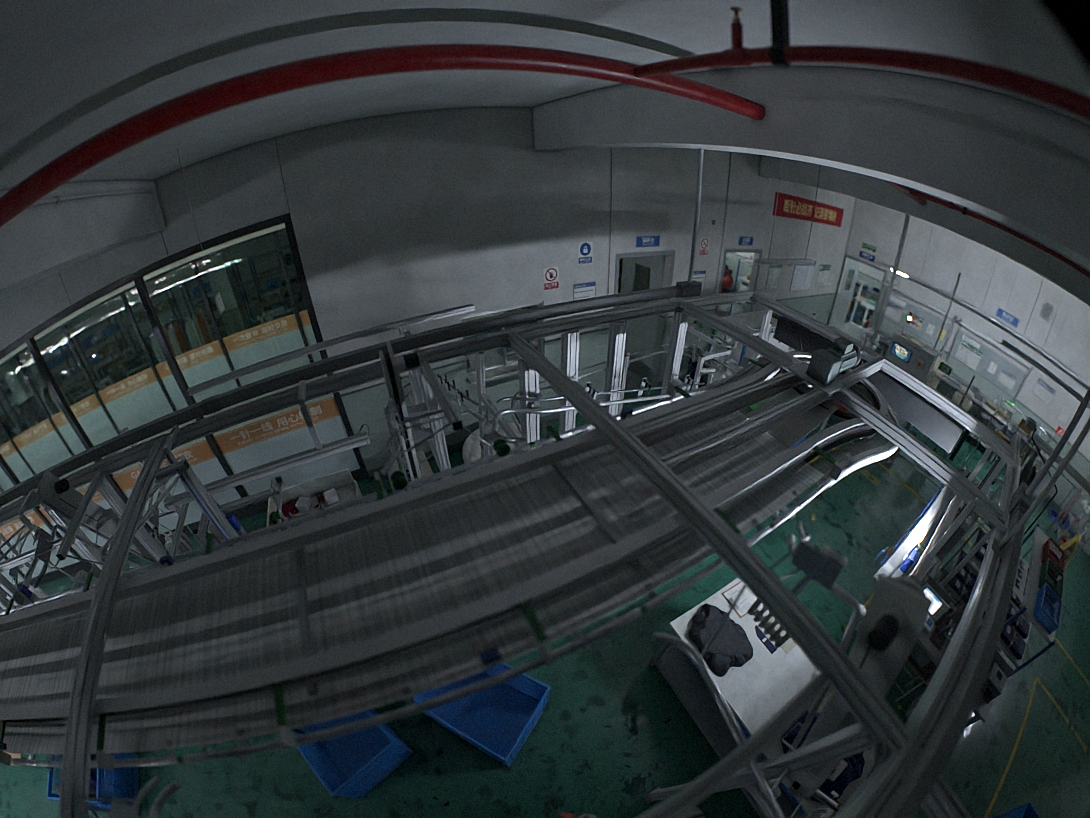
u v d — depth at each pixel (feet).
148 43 1.381
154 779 1.643
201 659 2.920
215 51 2.140
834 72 2.605
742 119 4.384
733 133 4.684
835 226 17.836
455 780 7.008
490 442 5.790
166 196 6.951
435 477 4.851
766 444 4.931
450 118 9.019
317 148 8.177
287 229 9.154
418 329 12.702
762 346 6.263
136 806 1.381
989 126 1.176
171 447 4.827
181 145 4.881
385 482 15.064
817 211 16.479
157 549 5.902
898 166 2.581
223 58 2.374
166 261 7.933
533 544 4.011
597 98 7.086
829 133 3.235
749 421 4.400
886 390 5.856
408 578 3.760
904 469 12.918
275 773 6.747
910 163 2.406
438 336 6.543
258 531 4.225
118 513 5.075
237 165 7.479
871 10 1.070
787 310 7.896
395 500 4.163
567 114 8.309
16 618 2.437
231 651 3.035
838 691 2.020
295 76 2.245
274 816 5.847
